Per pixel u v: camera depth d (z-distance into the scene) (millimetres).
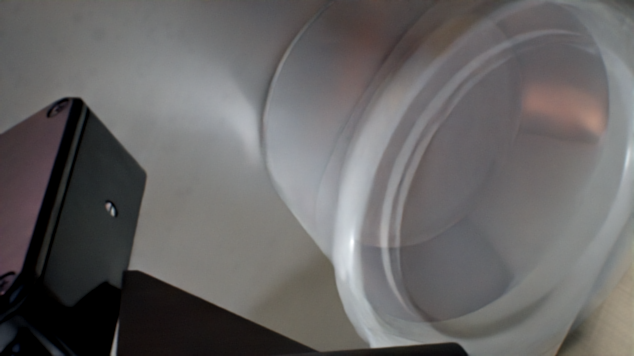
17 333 131
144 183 159
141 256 429
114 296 142
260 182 444
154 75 406
